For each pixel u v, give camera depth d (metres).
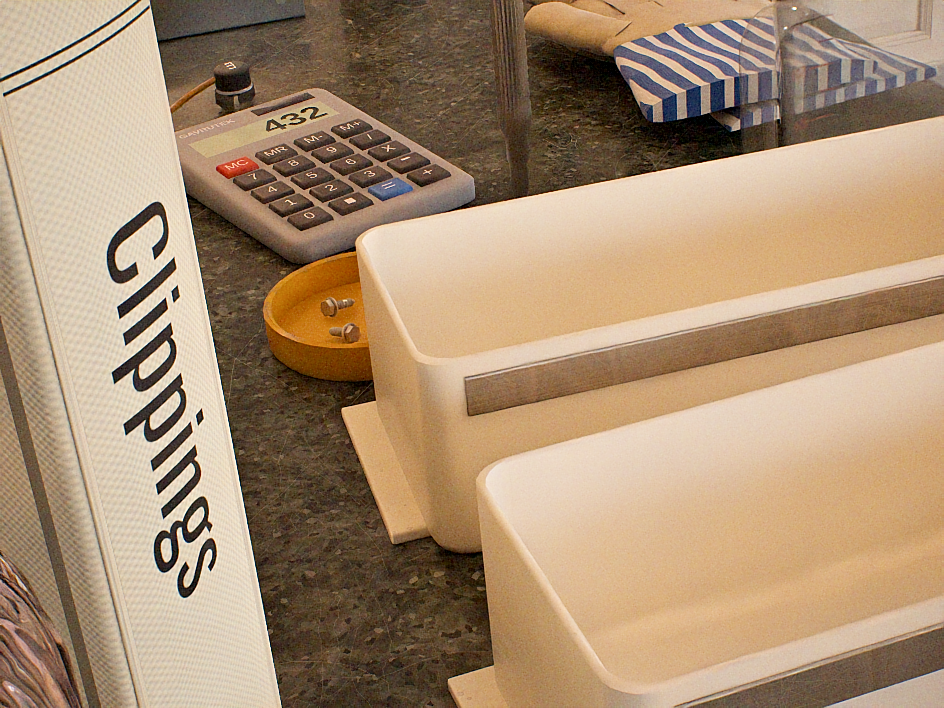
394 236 0.599
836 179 0.637
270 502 0.588
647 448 0.475
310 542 0.565
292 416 0.636
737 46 0.846
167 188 0.318
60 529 0.315
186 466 0.334
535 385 0.520
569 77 0.915
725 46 0.847
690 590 0.506
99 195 0.297
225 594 0.357
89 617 0.325
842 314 0.539
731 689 0.383
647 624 0.504
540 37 0.973
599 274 0.629
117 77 0.297
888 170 0.641
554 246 0.618
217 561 0.352
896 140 0.635
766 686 0.386
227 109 0.917
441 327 0.622
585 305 0.634
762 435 0.487
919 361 0.494
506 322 0.628
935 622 0.397
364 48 0.983
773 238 0.642
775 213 0.637
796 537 0.510
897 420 0.502
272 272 0.742
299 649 0.517
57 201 0.288
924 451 0.512
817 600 0.512
